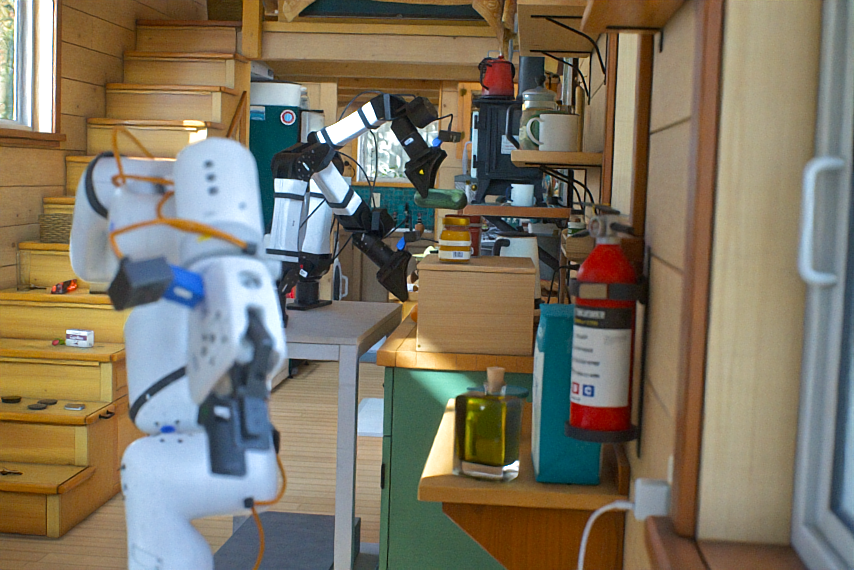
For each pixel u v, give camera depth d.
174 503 1.299
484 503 1.781
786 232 1.066
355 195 2.988
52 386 4.566
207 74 6.245
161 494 1.291
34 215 5.214
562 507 1.772
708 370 1.082
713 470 1.090
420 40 6.355
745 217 1.067
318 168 2.878
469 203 4.633
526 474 1.876
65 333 4.813
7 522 4.081
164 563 1.302
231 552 2.987
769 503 1.088
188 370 1.011
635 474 1.688
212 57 6.215
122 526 4.232
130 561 1.325
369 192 10.077
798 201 1.062
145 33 6.457
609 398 1.609
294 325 2.818
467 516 1.825
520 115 4.521
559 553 1.818
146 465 1.294
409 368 2.586
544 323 1.851
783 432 1.081
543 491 1.776
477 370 2.564
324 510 4.531
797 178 1.061
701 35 1.077
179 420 1.372
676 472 1.127
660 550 1.070
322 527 3.229
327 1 6.293
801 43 1.050
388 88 8.392
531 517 1.817
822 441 1.043
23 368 4.570
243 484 1.320
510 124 3.448
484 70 4.810
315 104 7.959
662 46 1.564
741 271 1.072
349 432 2.658
